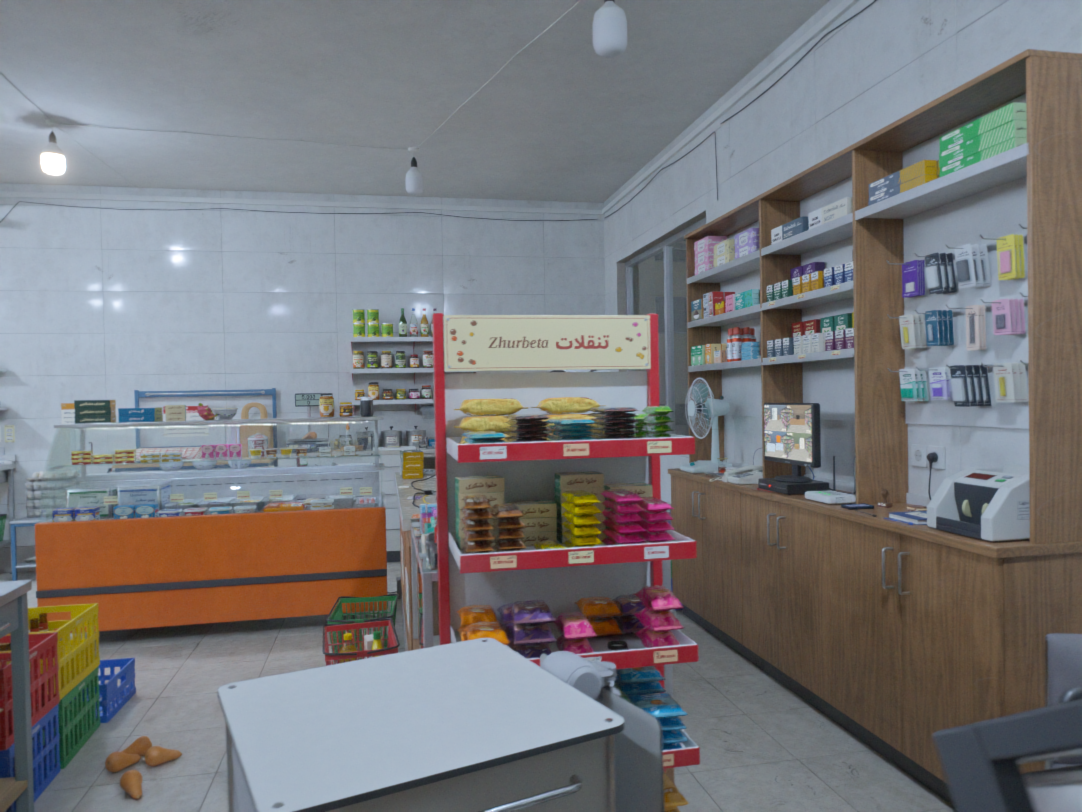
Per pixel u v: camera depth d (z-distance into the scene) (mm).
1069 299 2184
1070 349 2188
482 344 1806
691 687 3435
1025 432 2467
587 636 1608
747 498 3626
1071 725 357
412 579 2584
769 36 3805
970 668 2261
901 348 3005
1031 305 2165
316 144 5273
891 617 2610
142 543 4153
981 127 2370
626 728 1142
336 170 5877
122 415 4487
